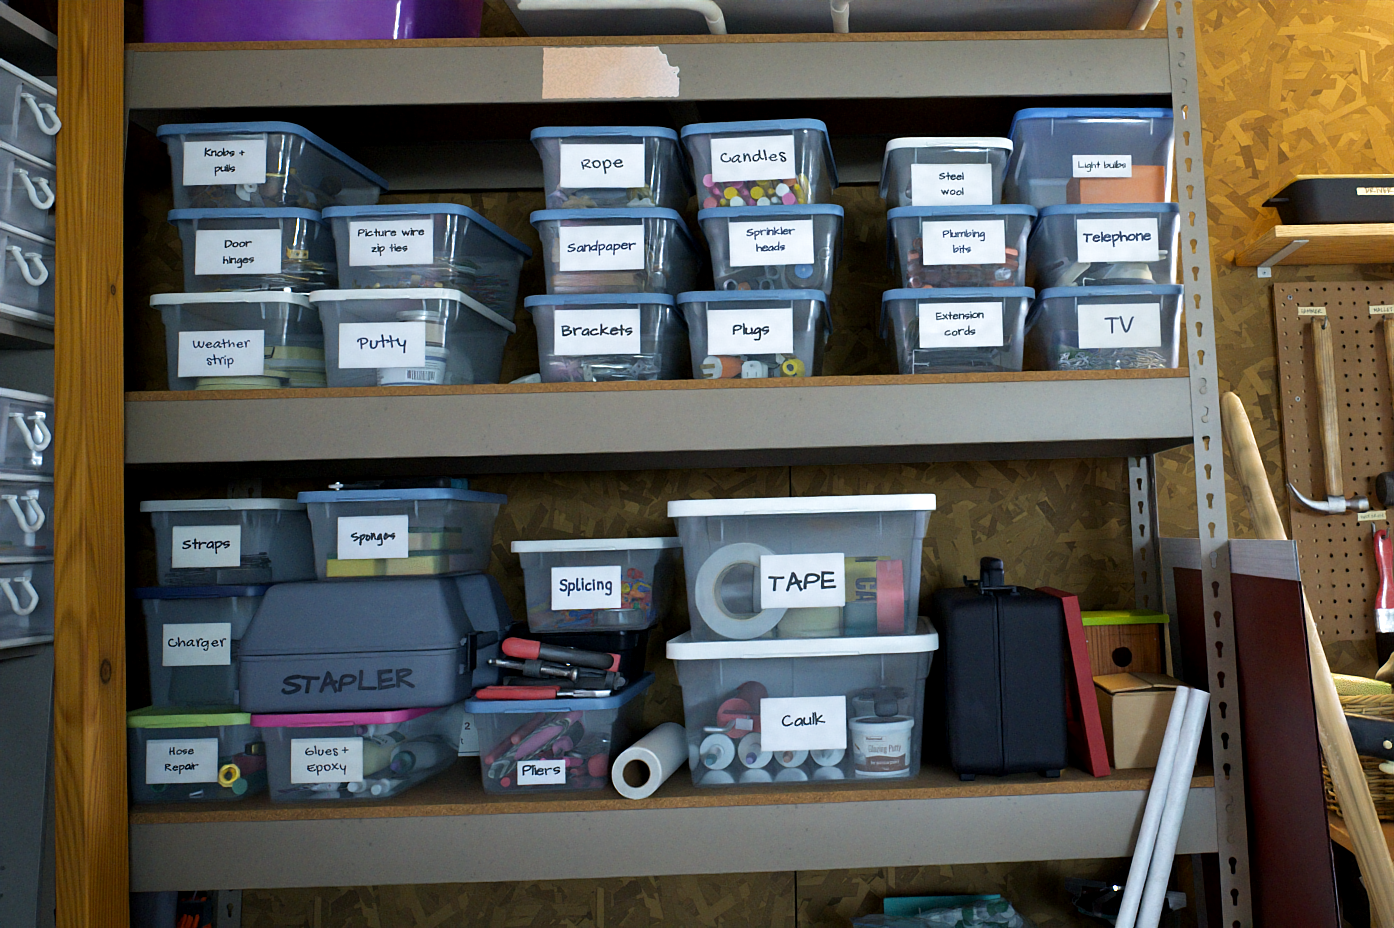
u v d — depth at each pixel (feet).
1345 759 5.059
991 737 5.540
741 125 5.970
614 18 6.152
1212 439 5.784
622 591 6.368
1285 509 7.350
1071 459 7.344
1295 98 7.778
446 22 6.658
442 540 6.141
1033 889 6.936
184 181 5.886
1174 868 6.854
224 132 5.864
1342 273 7.604
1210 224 7.619
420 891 6.793
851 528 7.223
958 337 5.957
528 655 5.708
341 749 5.479
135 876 5.274
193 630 5.771
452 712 6.194
